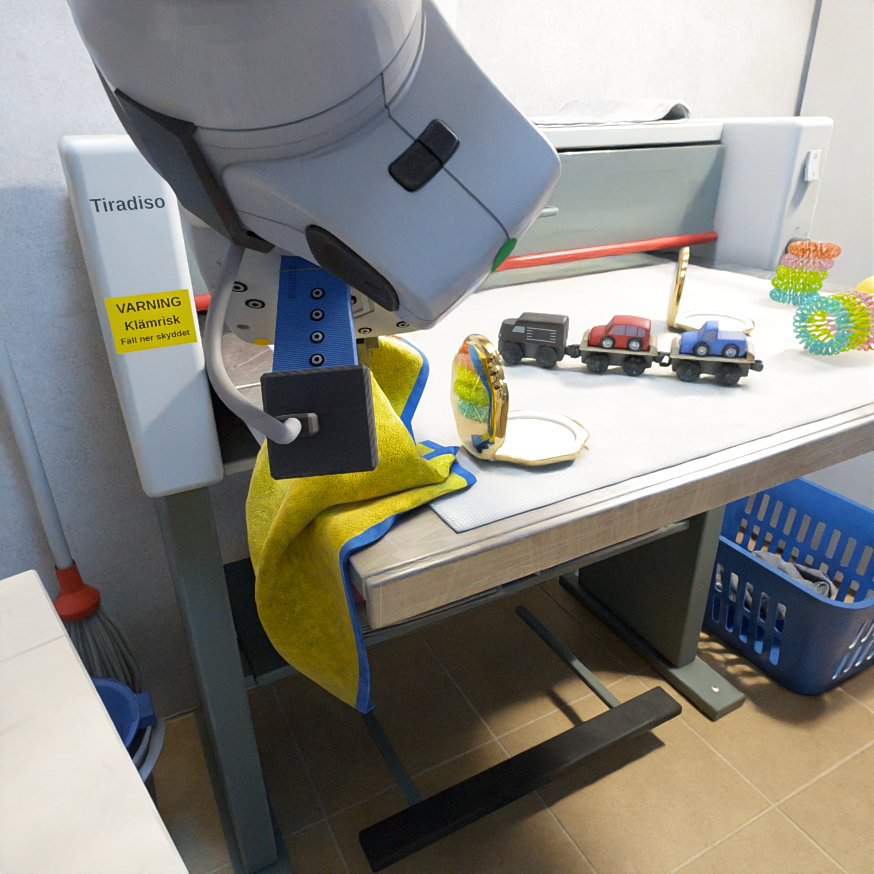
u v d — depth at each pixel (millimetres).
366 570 339
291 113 158
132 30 142
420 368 437
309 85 154
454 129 182
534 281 919
